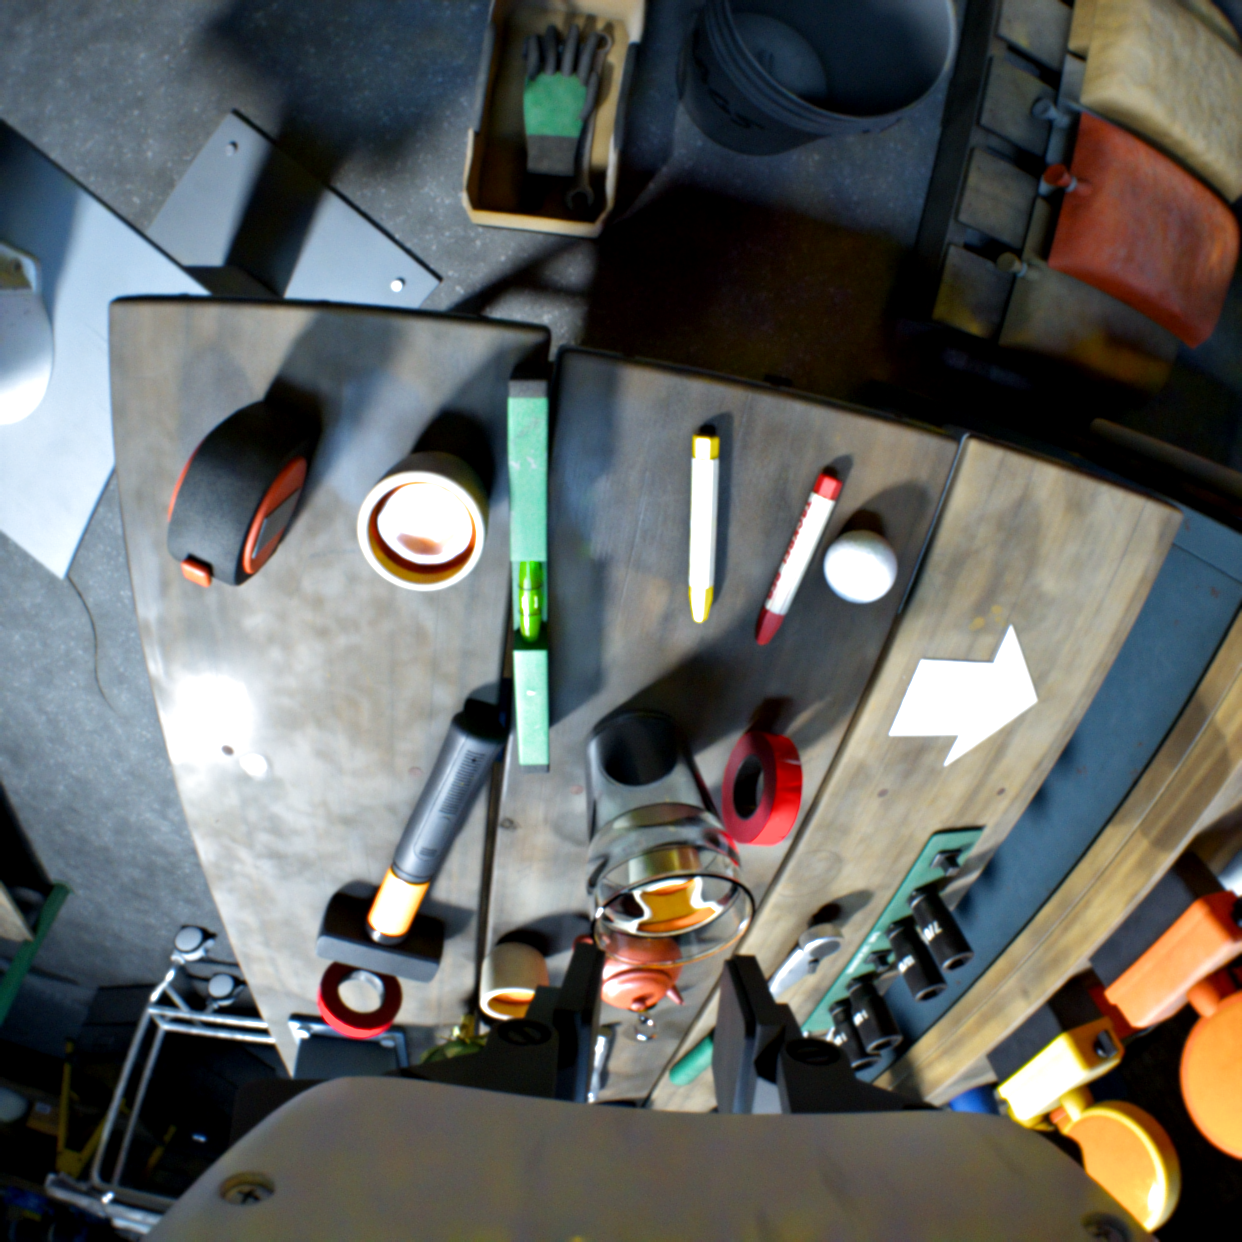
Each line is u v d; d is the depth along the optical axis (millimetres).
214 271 769
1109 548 405
